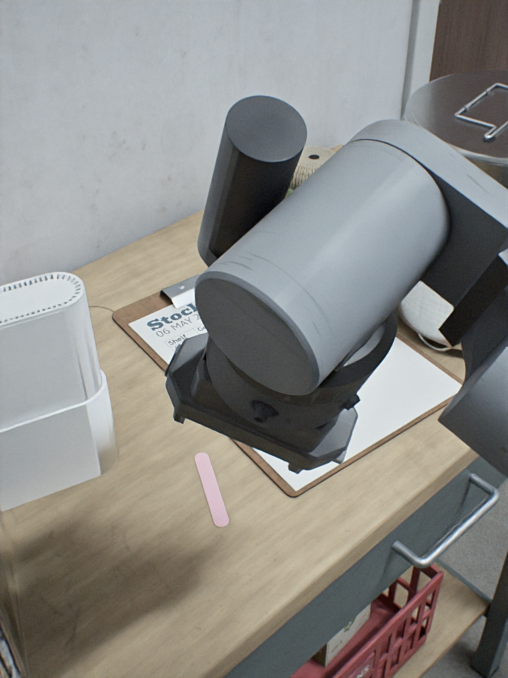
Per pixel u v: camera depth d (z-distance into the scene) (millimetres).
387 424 773
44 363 637
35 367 636
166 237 1022
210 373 451
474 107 777
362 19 1132
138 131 959
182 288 921
